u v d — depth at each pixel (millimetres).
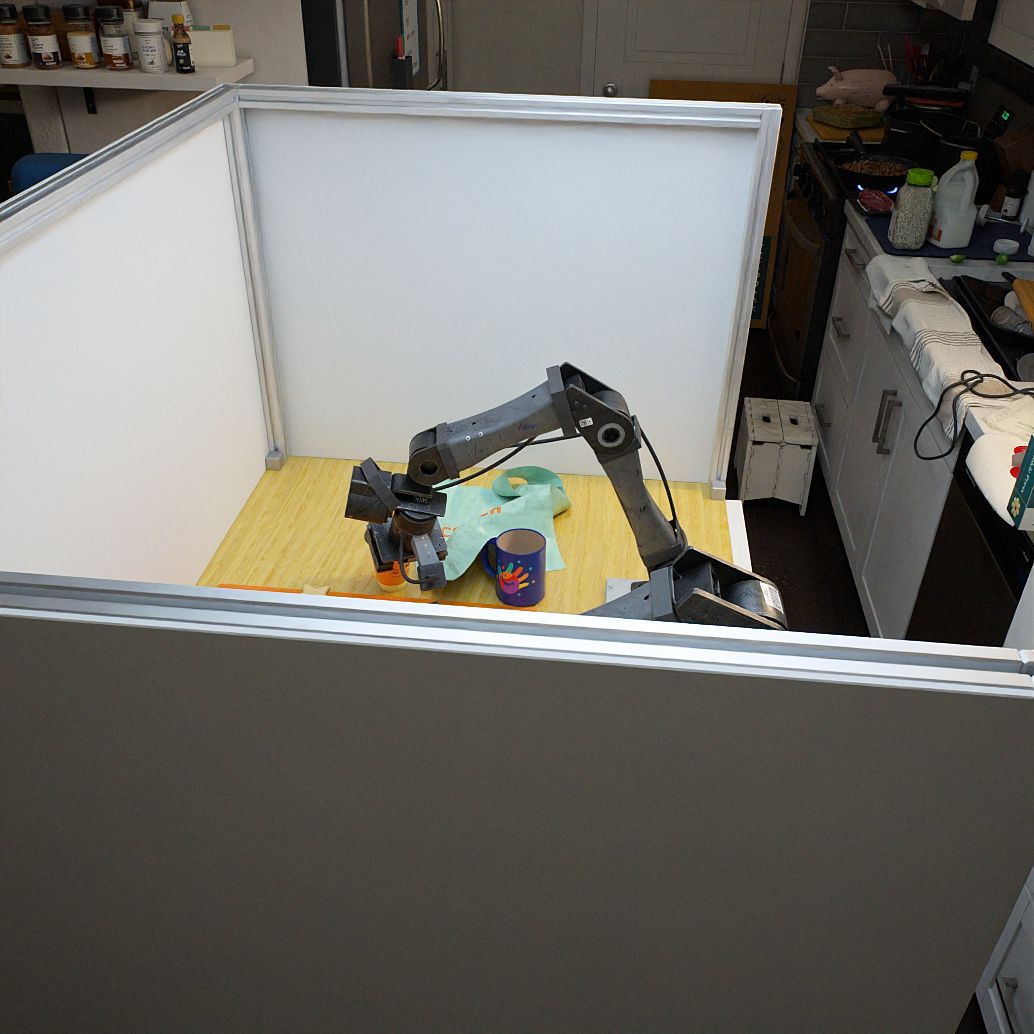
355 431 1964
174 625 496
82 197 1165
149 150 1337
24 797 579
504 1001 644
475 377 1873
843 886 549
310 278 1798
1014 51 2716
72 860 607
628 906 577
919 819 514
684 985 614
